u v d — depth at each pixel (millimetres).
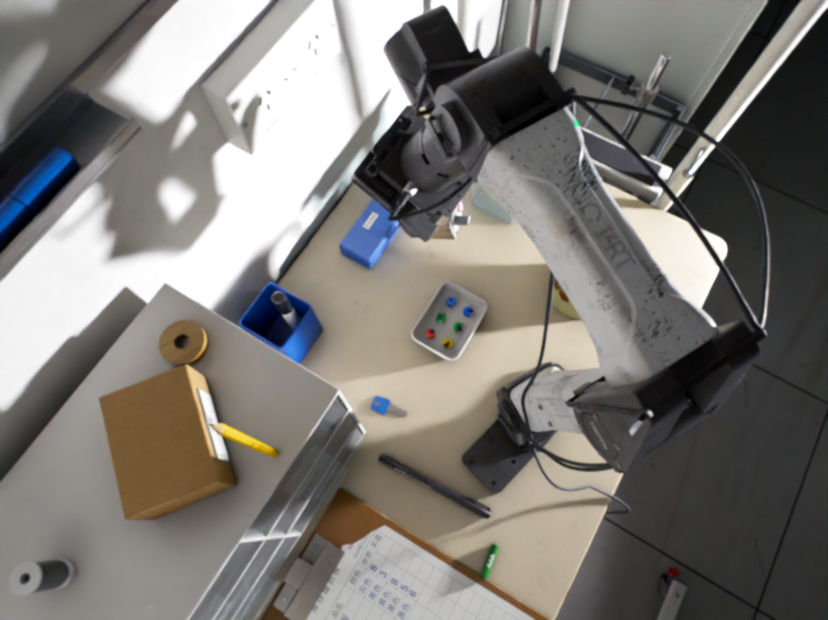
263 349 551
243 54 535
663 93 1166
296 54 575
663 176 942
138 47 446
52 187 381
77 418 530
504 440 773
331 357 828
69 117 405
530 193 366
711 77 1081
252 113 560
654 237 891
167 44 469
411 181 532
